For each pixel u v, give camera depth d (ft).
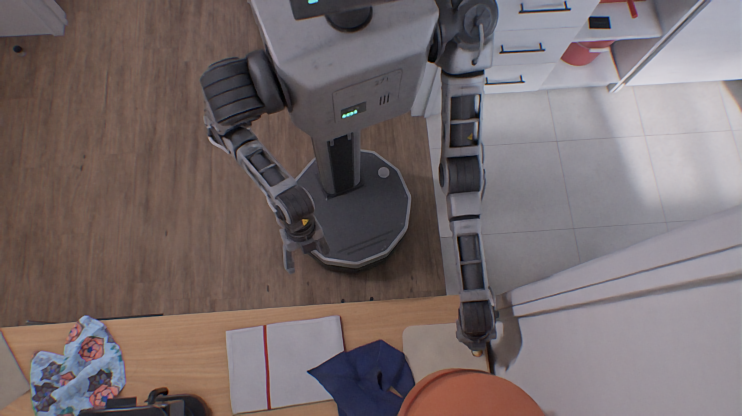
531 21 6.090
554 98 8.185
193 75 8.195
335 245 6.569
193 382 4.104
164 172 7.721
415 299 4.321
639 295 2.016
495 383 2.473
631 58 7.521
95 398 3.973
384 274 7.337
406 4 2.669
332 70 2.648
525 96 8.186
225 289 7.239
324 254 3.918
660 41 6.848
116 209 7.545
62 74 8.161
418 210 7.617
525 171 7.822
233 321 4.245
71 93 8.069
